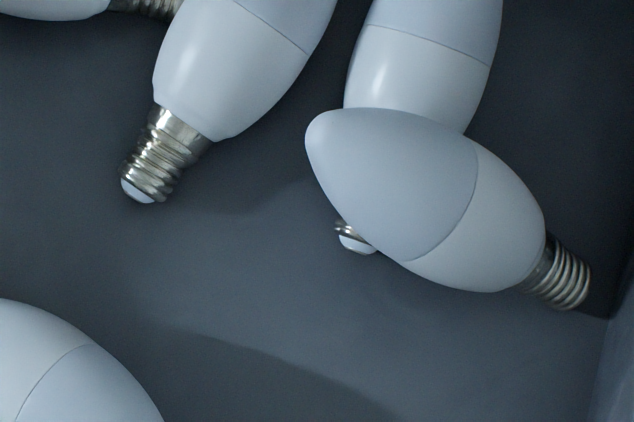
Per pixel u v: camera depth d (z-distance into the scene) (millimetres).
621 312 503
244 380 516
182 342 518
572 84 536
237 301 521
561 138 533
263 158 531
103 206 528
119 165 531
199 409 514
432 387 515
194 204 528
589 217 527
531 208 488
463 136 484
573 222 527
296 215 527
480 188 475
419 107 498
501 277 488
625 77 537
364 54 506
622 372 479
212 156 531
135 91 536
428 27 497
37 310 494
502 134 533
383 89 500
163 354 517
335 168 469
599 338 518
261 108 511
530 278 498
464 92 502
